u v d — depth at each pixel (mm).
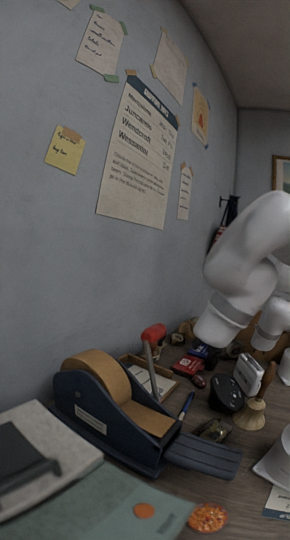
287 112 1233
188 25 582
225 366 646
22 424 186
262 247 250
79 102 341
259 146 1400
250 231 258
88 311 495
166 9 428
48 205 356
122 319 618
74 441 186
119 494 134
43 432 186
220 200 1239
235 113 1398
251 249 256
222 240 300
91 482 144
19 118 256
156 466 247
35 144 299
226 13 493
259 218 250
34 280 360
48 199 353
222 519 143
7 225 297
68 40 250
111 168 466
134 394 336
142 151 545
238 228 278
